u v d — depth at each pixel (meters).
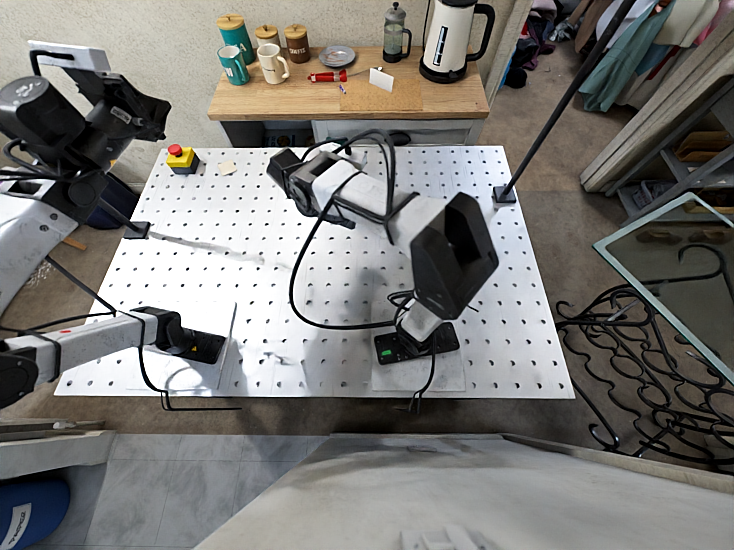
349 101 1.014
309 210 0.485
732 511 0.394
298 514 0.370
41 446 1.057
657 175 1.837
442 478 0.563
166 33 1.154
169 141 1.627
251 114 1.000
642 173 1.822
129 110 0.442
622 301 1.616
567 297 1.631
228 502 1.246
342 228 0.850
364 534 0.314
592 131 2.217
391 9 1.000
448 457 0.798
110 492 1.268
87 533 1.208
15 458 0.979
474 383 0.661
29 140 0.360
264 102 1.024
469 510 0.390
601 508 0.402
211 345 0.687
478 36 1.155
